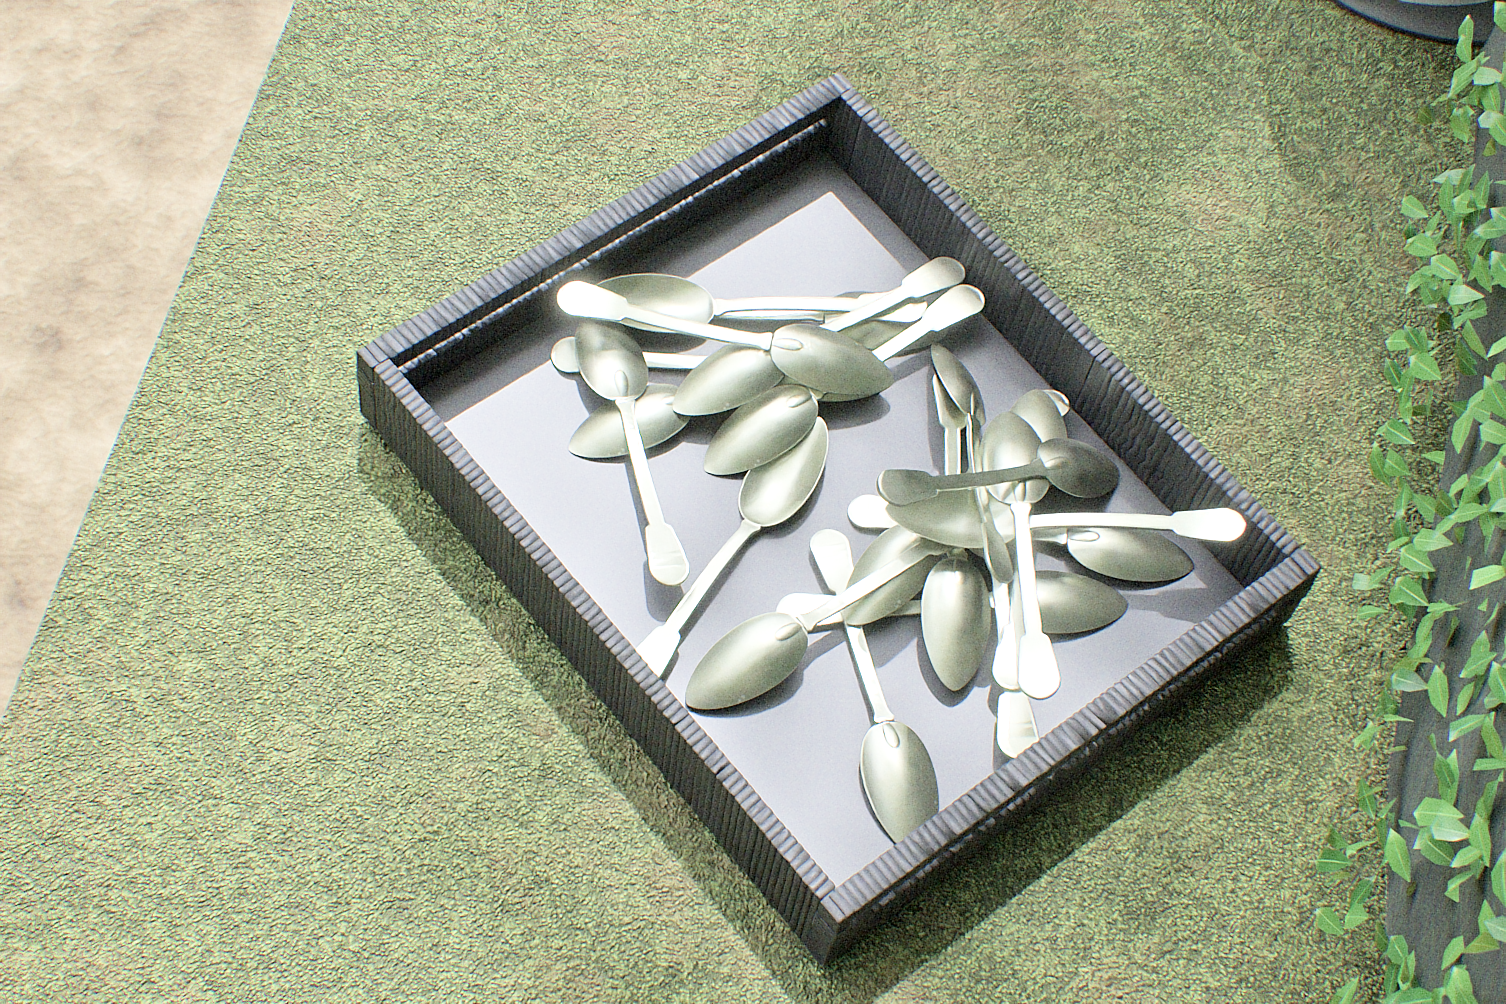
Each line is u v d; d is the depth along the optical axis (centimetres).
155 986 145.9
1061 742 149.8
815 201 174.3
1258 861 156.2
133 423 163.0
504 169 175.2
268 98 176.2
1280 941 153.9
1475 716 129.3
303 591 158.5
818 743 155.1
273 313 168.0
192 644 156.0
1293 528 167.7
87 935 146.9
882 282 171.6
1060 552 163.1
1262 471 169.6
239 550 159.4
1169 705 158.7
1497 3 160.2
